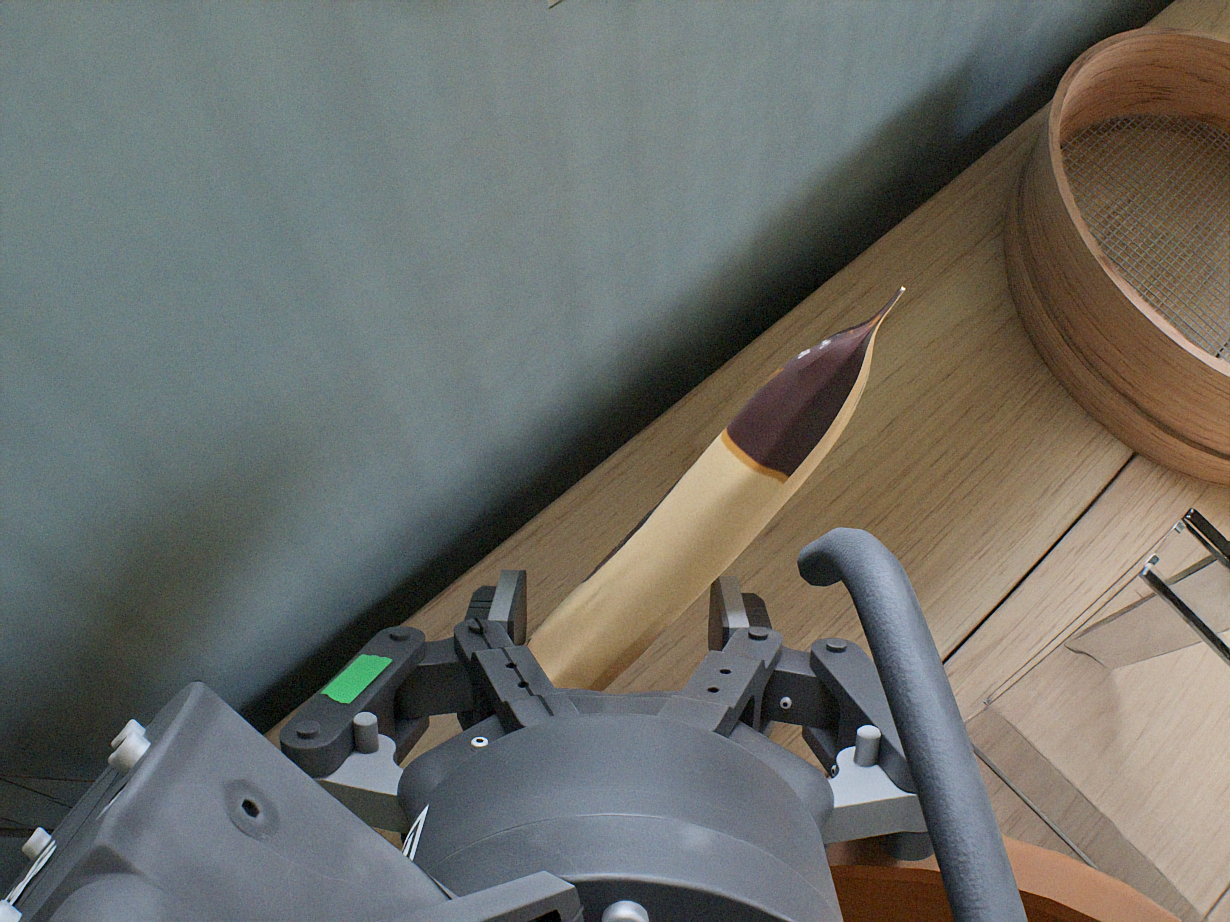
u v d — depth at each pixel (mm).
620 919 126
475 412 391
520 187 314
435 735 403
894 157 495
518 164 306
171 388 267
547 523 440
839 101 415
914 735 70
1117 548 421
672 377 495
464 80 265
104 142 199
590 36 286
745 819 148
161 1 185
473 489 433
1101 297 404
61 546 274
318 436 331
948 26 434
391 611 460
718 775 156
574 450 476
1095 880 219
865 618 78
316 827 88
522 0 257
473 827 146
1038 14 494
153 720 107
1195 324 467
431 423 374
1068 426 447
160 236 229
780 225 460
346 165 257
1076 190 505
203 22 196
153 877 64
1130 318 393
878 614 76
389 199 278
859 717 222
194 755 82
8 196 189
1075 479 436
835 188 473
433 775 194
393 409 351
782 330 475
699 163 376
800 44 364
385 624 465
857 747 212
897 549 427
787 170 427
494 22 257
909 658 73
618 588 268
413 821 173
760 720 254
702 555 261
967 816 64
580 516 441
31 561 268
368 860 90
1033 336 464
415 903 91
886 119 458
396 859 96
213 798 80
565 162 321
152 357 254
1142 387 412
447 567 469
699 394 463
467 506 440
